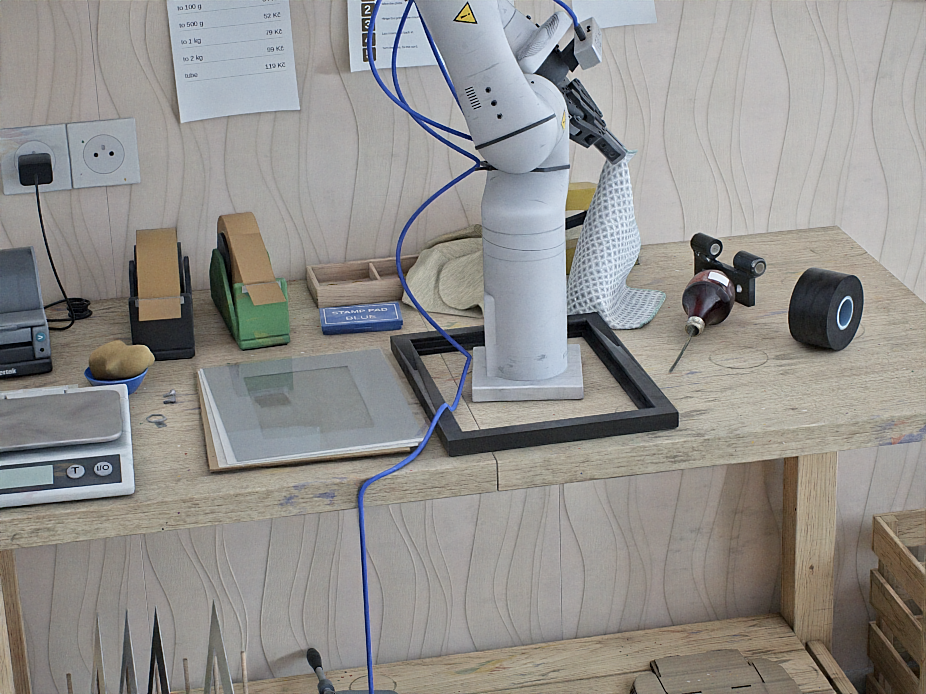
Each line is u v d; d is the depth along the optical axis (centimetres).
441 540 304.5
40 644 298.1
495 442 234.4
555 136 237.8
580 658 305.4
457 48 234.5
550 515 306.4
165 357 261.3
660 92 287.3
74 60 270.8
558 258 244.5
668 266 285.9
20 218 276.5
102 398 239.6
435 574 306.2
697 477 308.9
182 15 271.2
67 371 259.8
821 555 307.1
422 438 236.3
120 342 252.9
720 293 262.9
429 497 232.7
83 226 278.5
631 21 282.4
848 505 315.4
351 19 275.4
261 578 301.1
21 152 272.6
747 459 238.6
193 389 253.5
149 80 273.5
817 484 302.9
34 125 272.7
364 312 270.5
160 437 241.3
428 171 284.9
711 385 249.4
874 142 295.9
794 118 292.4
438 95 281.6
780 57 288.9
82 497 226.4
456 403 245.8
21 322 255.6
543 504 305.6
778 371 252.5
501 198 242.9
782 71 289.7
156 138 276.3
